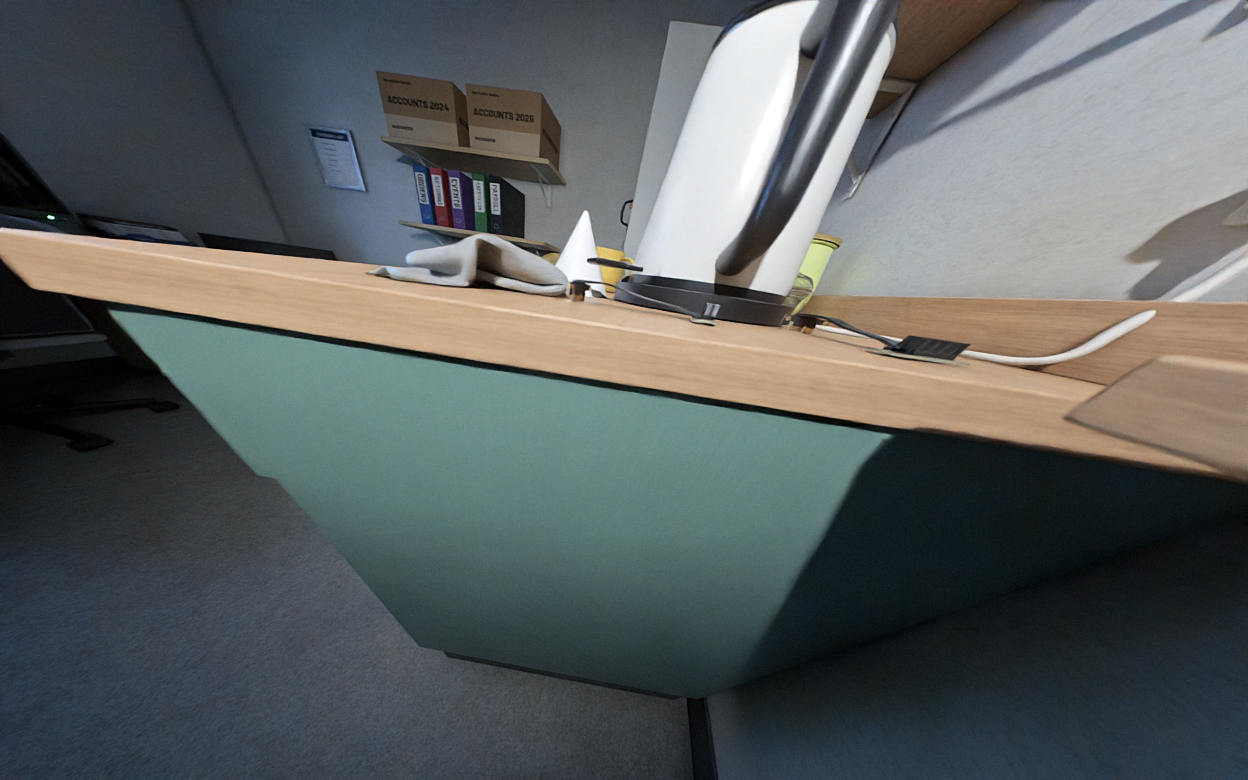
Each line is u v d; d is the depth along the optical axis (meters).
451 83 1.114
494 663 0.525
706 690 0.435
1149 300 0.166
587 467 0.153
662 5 1.096
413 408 0.142
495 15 1.160
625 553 0.206
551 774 0.432
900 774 0.215
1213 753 0.120
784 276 0.215
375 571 0.292
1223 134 0.158
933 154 0.341
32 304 0.738
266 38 1.278
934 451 0.120
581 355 0.106
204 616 0.548
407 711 0.471
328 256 1.717
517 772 0.430
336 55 1.284
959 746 0.190
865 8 0.102
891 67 0.379
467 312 0.101
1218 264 0.149
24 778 0.370
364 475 0.185
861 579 0.188
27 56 0.988
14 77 0.978
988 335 0.216
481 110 1.150
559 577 0.245
